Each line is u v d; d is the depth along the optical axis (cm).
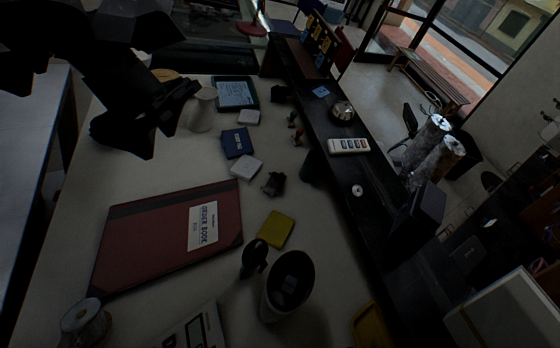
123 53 31.8
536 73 247.9
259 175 69.0
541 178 144.0
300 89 73.8
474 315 36.5
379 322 53.7
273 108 92.7
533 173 144.5
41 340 34.8
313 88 77.3
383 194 56.0
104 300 40.0
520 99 257.4
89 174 52.1
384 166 63.6
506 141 265.1
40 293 37.8
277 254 55.8
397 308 38.9
